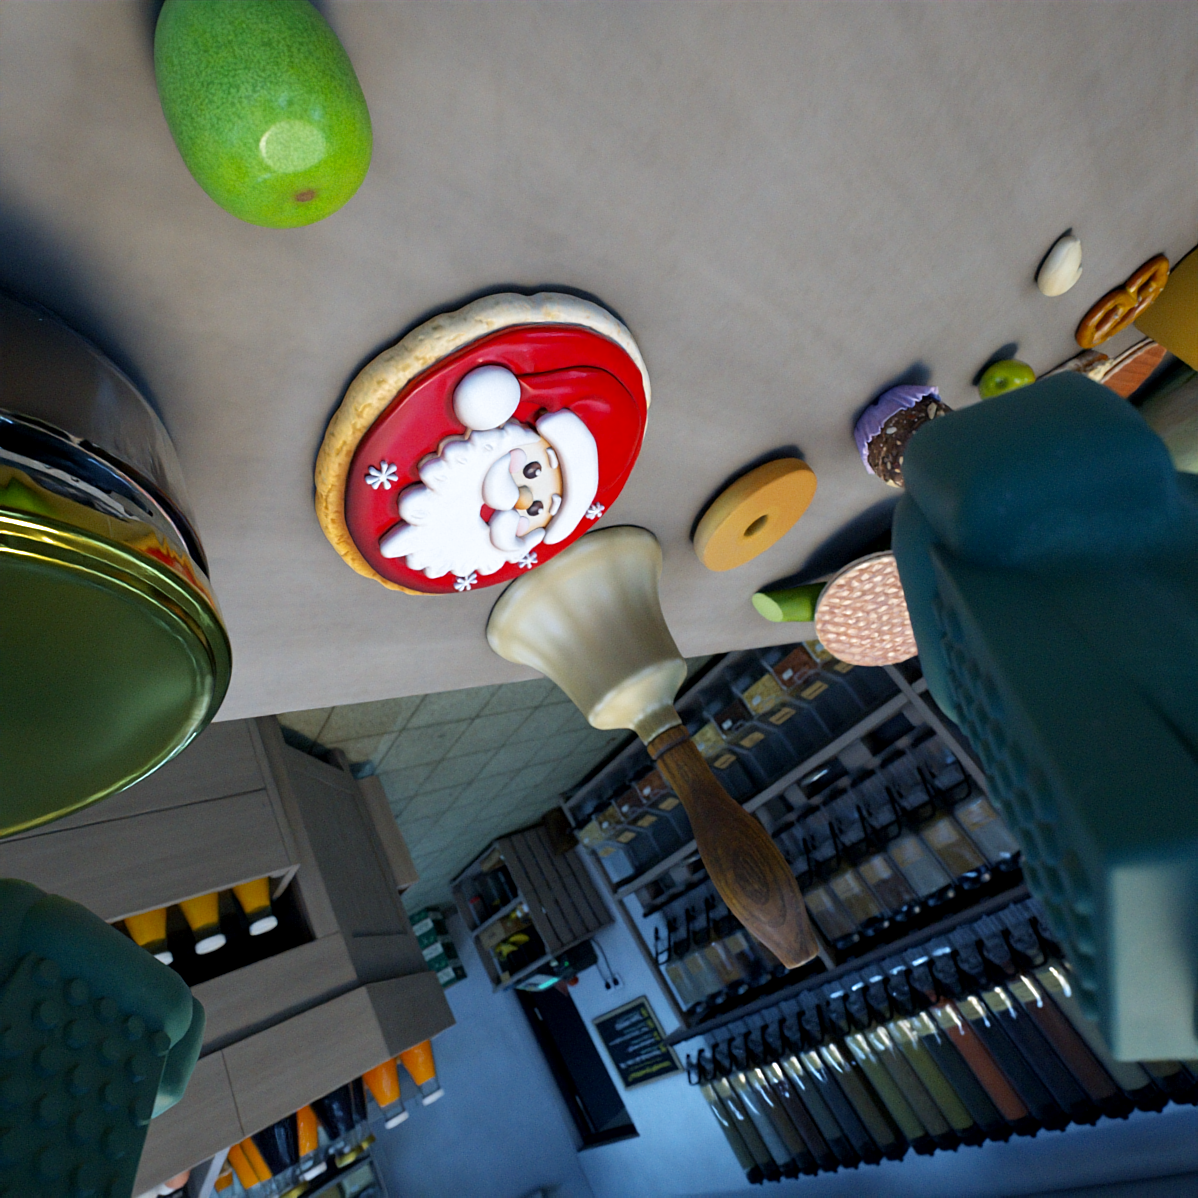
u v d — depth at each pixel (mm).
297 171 78
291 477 150
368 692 249
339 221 111
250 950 1501
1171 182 236
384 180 109
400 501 156
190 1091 1026
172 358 115
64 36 76
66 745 99
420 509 158
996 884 2323
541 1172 4338
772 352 202
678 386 194
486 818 3477
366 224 113
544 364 145
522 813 3785
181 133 75
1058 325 289
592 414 163
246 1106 1053
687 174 137
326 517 156
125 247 98
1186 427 403
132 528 82
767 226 159
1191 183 244
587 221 134
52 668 85
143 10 78
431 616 229
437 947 4557
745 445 240
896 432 249
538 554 209
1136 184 225
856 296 200
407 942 1653
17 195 86
